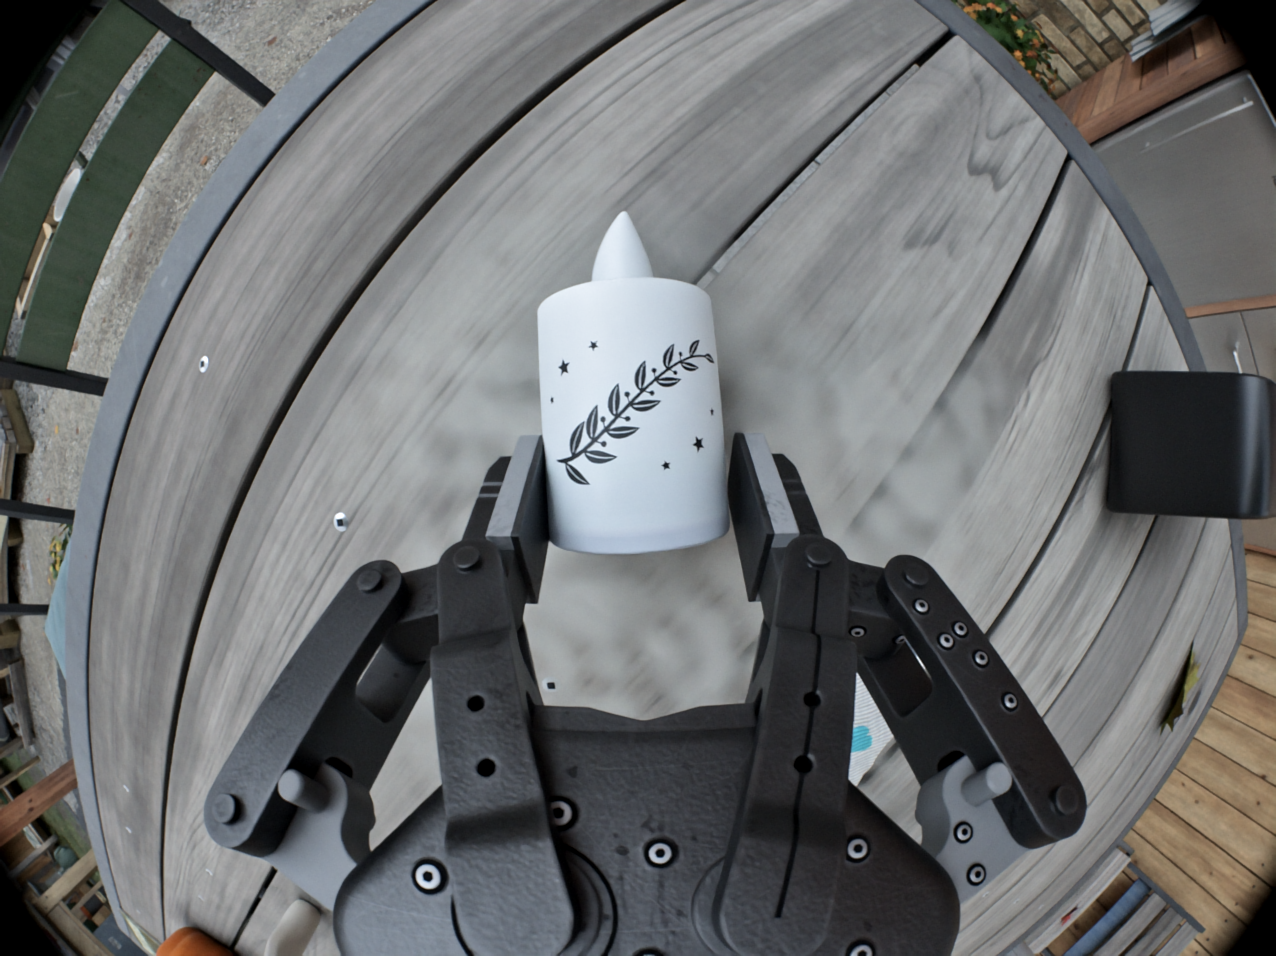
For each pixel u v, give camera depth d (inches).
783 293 5.32
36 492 29.70
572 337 3.69
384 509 5.39
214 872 6.20
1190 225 17.35
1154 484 4.58
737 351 5.38
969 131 5.07
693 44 4.77
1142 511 4.85
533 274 5.15
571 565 5.59
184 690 5.55
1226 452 3.07
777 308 5.34
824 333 5.41
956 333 5.49
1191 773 24.31
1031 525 5.96
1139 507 4.92
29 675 32.58
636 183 5.06
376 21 4.29
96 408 29.90
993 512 5.87
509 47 4.61
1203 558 6.65
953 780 2.01
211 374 4.95
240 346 4.94
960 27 4.71
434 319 5.14
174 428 4.98
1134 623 6.55
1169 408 4.17
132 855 6.15
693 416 3.81
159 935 7.03
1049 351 5.62
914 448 5.77
